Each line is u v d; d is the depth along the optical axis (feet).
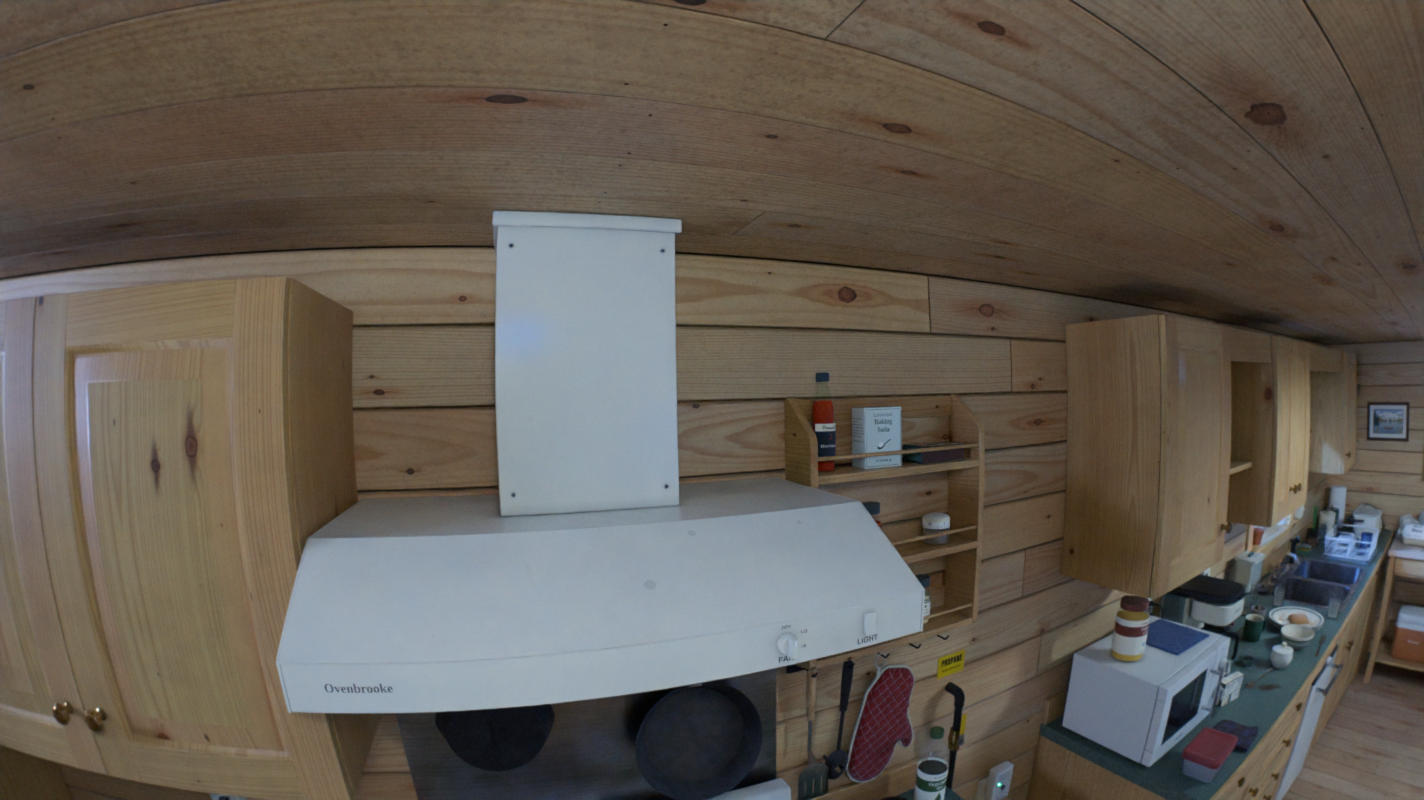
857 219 2.818
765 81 1.466
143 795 1.957
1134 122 1.491
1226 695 4.182
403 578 1.851
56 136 0.856
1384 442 7.756
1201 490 4.120
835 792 3.828
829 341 3.852
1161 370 3.868
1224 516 4.365
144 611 1.485
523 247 2.511
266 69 1.029
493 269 3.064
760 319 3.667
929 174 2.155
